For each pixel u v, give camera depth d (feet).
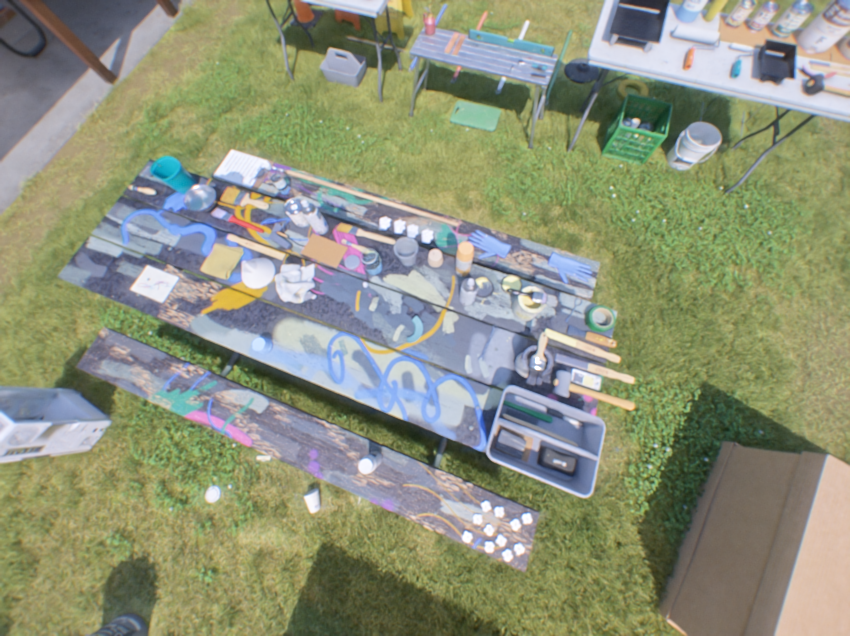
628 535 5.493
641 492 5.585
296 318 4.293
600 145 8.080
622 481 5.682
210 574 5.423
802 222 7.183
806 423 5.949
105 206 7.965
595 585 5.241
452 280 4.391
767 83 5.398
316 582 5.328
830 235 6.971
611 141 7.540
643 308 6.573
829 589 3.804
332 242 4.625
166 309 4.395
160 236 4.768
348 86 9.010
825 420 5.955
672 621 4.801
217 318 4.330
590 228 7.237
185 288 4.486
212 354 6.634
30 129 8.894
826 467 4.186
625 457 5.871
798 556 3.901
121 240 4.769
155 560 5.607
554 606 5.213
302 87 8.979
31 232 7.850
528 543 4.266
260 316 4.319
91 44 9.937
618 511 5.493
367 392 3.959
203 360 6.658
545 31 9.371
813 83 5.190
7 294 7.274
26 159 8.556
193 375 5.121
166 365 5.187
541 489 5.754
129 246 4.731
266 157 8.166
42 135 8.809
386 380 3.997
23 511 5.885
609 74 8.862
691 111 8.298
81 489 5.930
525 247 5.641
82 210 7.957
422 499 4.468
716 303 6.619
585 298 5.348
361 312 4.289
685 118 8.152
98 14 10.390
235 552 5.588
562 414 3.796
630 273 6.997
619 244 7.225
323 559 5.403
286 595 5.271
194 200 4.889
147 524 5.757
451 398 3.904
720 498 5.256
